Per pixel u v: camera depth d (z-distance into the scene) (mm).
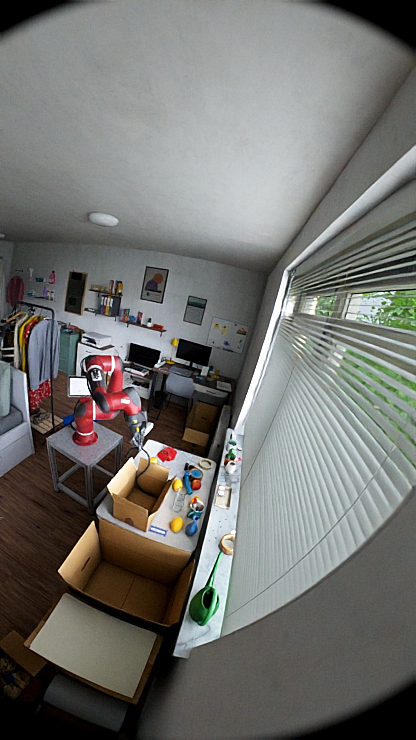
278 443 803
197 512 1097
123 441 2652
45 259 3811
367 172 321
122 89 317
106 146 614
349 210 443
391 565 112
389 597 92
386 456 262
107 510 1046
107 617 550
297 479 529
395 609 78
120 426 2922
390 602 87
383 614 84
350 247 674
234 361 3543
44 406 2800
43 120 402
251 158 591
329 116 294
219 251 2376
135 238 2530
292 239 1323
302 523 409
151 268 3417
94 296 3777
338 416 443
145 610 794
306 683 82
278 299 1565
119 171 836
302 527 399
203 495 1327
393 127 190
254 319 3309
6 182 862
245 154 576
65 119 420
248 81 263
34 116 370
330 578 175
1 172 724
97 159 717
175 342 3508
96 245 3517
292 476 569
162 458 1561
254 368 1844
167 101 368
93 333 3802
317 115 306
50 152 621
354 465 313
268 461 850
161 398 3521
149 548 879
